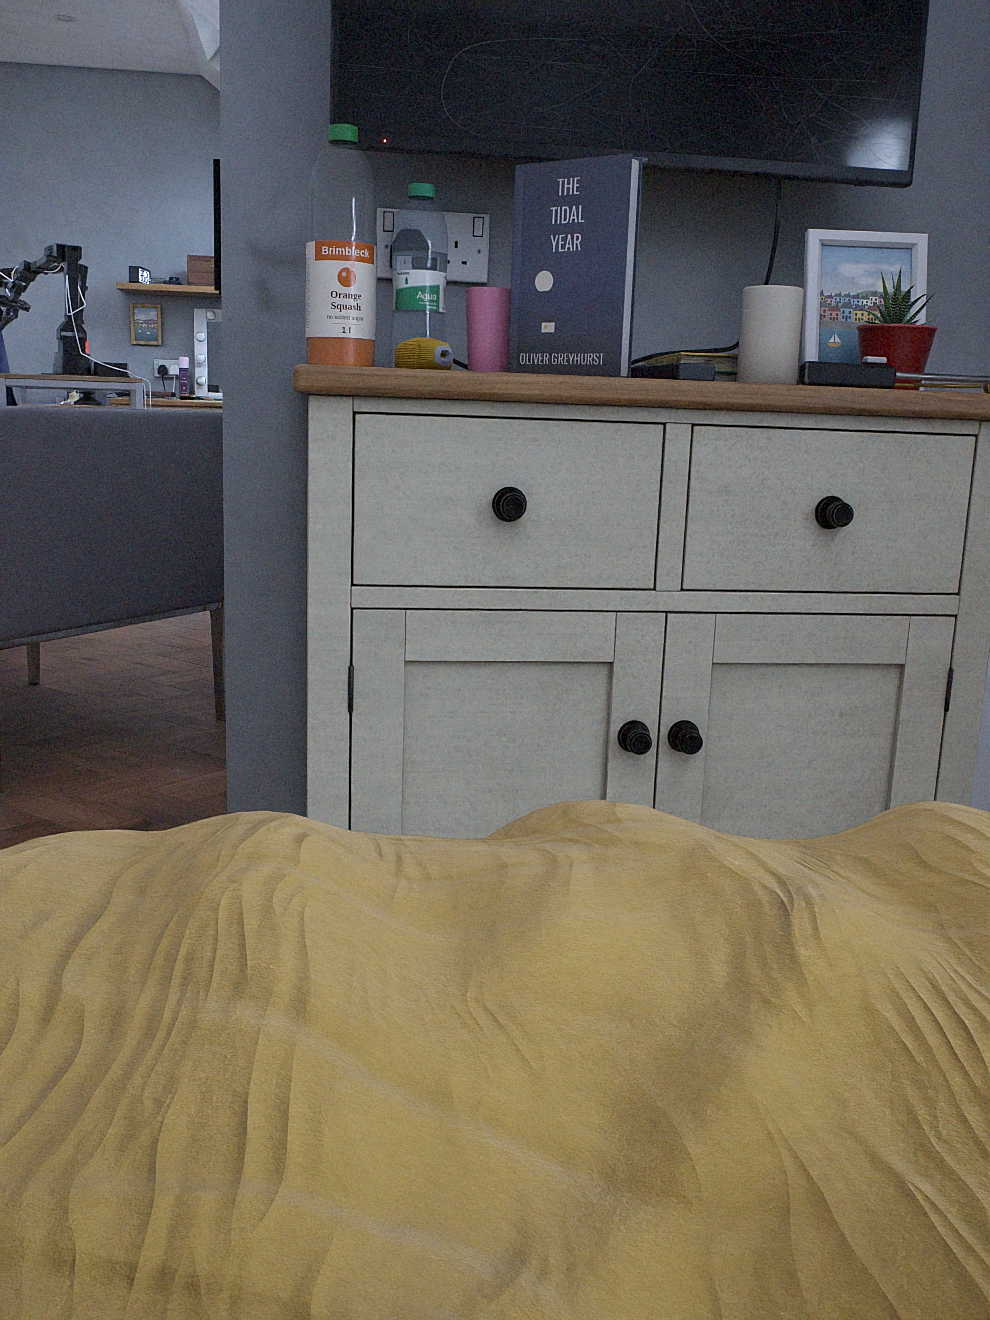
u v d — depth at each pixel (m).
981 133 1.592
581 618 1.257
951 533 1.296
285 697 1.619
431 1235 0.119
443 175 1.506
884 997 0.161
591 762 1.301
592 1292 0.118
